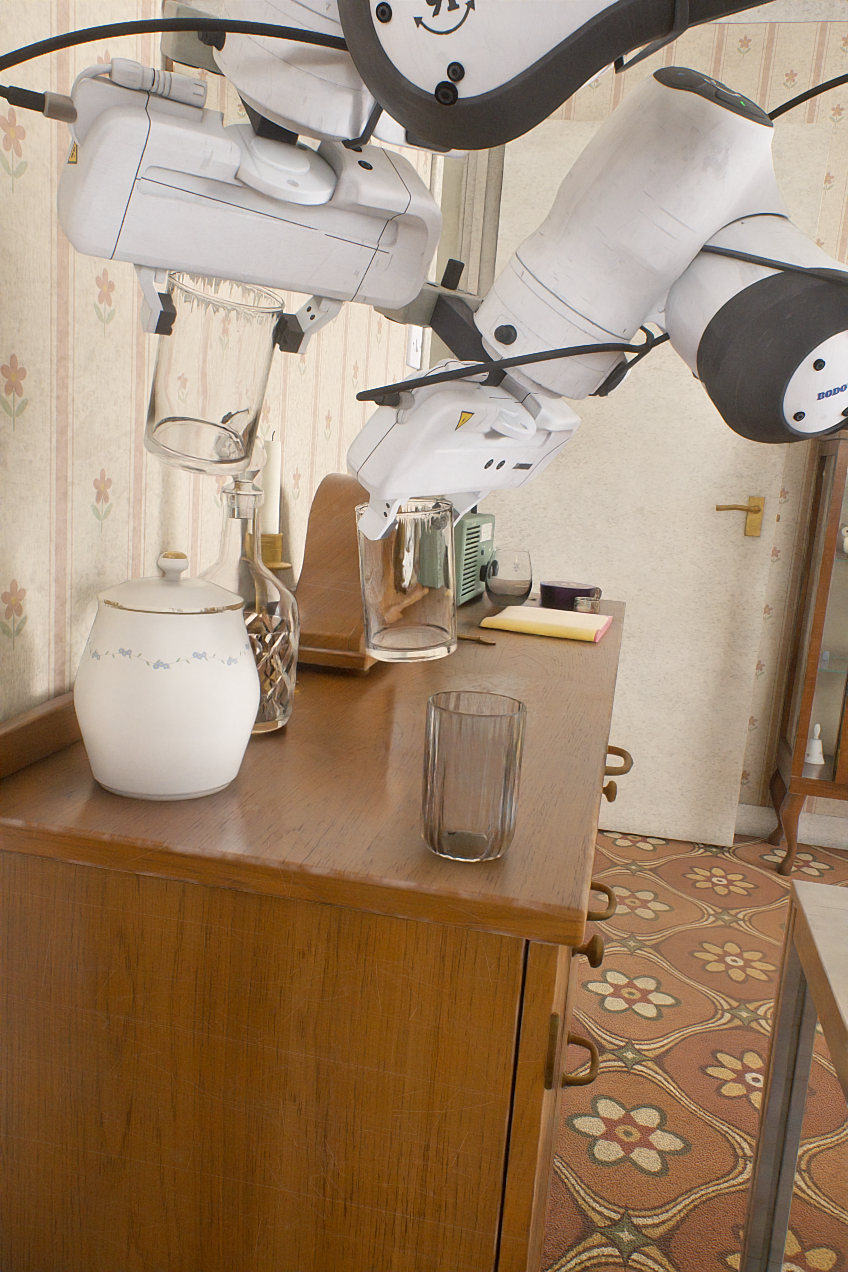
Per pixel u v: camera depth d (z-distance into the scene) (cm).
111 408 92.0
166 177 49.9
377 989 64.8
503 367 53.2
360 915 64.2
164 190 50.3
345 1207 67.7
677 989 218.2
